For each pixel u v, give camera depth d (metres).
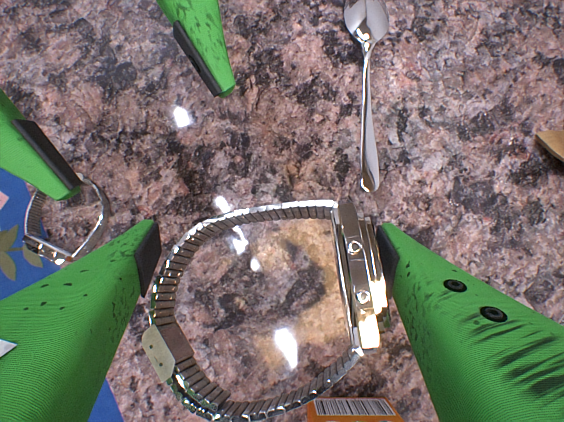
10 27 0.334
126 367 0.303
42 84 0.329
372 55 0.337
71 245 0.314
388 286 0.103
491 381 0.062
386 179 0.324
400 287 0.097
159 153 0.324
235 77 0.333
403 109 0.332
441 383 0.073
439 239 0.319
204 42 0.090
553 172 0.328
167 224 0.317
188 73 0.332
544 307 0.314
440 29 0.341
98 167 0.321
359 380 0.305
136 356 0.305
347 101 0.332
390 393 0.305
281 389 0.304
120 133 0.325
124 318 0.090
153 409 0.300
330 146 0.327
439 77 0.336
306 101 0.331
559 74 0.338
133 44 0.334
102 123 0.326
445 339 0.073
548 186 0.326
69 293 0.079
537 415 0.056
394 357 0.308
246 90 0.331
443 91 0.334
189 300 0.310
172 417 0.300
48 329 0.069
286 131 0.328
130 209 0.318
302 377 0.305
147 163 0.323
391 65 0.336
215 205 0.319
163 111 0.328
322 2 0.342
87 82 0.330
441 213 0.322
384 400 0.296
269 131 0.328
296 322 0.310
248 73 0.333
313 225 0.319
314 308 0.311
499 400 0.059
